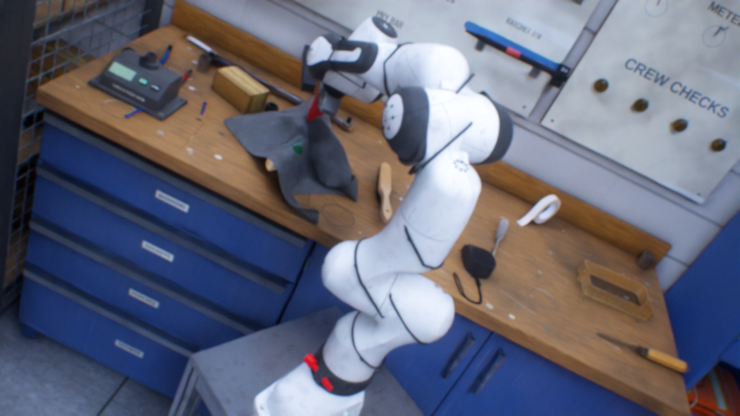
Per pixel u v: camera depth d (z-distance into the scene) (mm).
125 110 1542
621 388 1480
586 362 1474
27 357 1973
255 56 1982
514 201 1966
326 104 1489
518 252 1738
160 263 1702
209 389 1274
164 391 1951
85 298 1806
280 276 1625
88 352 1950
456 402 1682
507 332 1484
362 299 1123
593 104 1801
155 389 1957
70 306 1870
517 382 1599
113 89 1565
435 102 967
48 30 2143
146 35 1876
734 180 1825
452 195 962
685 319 1847
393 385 1457
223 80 1749
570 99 1809
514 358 1566
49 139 1592
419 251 1026
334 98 1499
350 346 1185
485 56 1809
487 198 1914
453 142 980
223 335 1776
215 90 1777
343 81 1317
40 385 1919
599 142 1848
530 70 1798
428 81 1033
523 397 1617
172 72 1615
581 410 1592
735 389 1930
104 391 1986
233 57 1985
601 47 1724
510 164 1968
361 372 1216
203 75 1823
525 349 1544
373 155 1848
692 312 1829
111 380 2024
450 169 970
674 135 1787
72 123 1531
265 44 1956
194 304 1708
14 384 1888
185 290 1723
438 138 968
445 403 1693
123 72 1560
